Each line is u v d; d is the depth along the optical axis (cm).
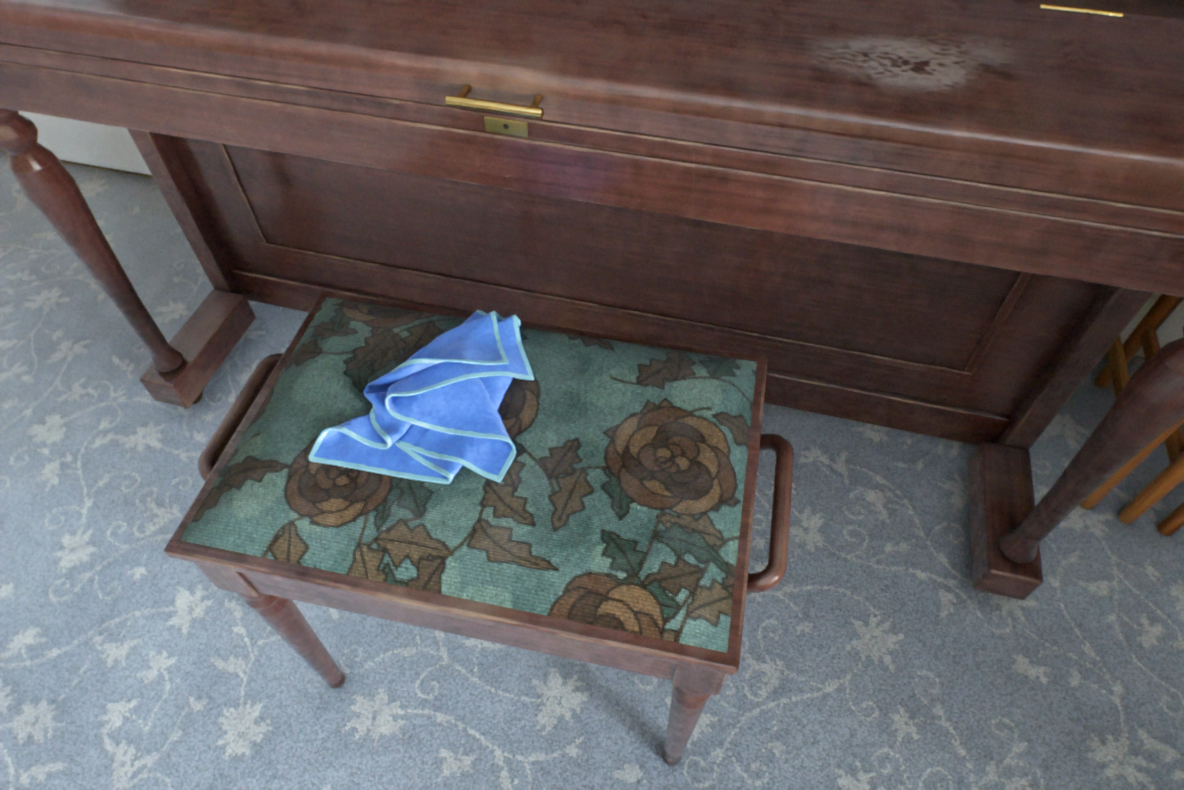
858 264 108.3
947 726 106.4
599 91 68.7
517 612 68.3
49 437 139.3
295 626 92.3
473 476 73.6
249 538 72.0
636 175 73.9
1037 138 62.1
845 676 110.8
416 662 112.9
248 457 76.1
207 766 104.5
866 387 126.9
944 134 63.4
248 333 154.7
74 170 189.9
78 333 155.3
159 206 180.6
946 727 106.3
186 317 157.7
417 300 140.6
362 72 73.4
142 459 136.0
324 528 71.0
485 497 72.1
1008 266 70.7
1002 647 113.1
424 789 102.4
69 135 183.7
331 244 135.0
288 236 136.4
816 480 131.4
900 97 65.2
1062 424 137.9
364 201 124.7
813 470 132.6
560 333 87.2
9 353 152.2
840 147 66.3
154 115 84.8
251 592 80.3
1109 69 65.7
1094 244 66.8
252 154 123.3
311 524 71.2
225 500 73.5
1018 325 109.1
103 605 119.1
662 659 66.4
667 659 66.2
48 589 120.9
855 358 121.9
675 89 67.3
